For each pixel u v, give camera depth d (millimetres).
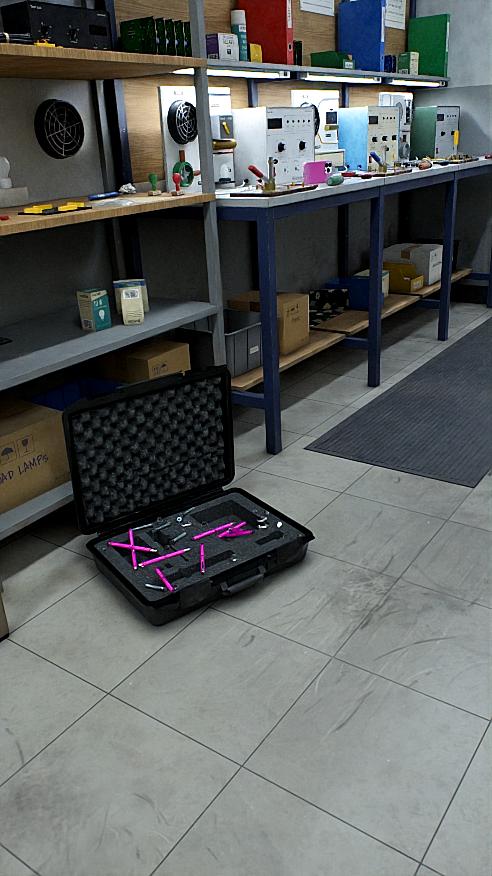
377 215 2737
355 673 1439
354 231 3884
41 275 2236
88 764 1262
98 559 1743
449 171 3209
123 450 1844
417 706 1349
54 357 1803
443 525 1951
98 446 1772
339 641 1531
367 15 3198
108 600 1709
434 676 1420
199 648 1533
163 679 1450
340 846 1094
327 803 1165
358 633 1552
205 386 1901
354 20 3238
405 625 1569
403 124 3555
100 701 1402
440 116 3734
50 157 2162
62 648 1555
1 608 1565
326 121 3050
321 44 3239
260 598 1687
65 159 2209
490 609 1606
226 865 1074
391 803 1159
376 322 2899
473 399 2817
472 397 2835
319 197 2333
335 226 3703
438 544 1865
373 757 1245
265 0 2621
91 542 1809
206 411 1947
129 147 2407
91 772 1245
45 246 2228
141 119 2428
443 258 3458
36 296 2236
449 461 2312
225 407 1972
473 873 1044
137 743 1300
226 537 1904
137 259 2507
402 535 1914
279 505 2102
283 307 2689
